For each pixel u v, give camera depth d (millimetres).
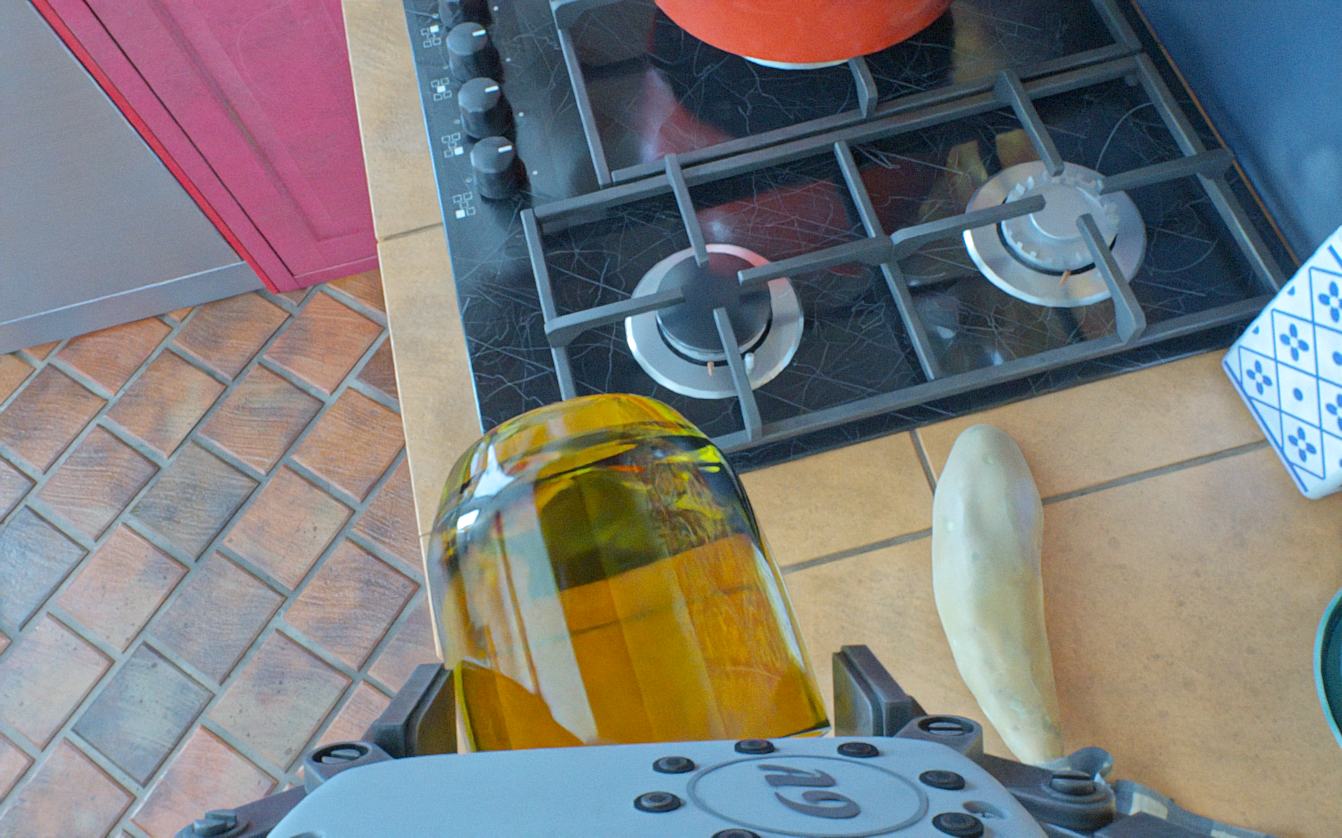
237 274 1697
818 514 589
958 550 526
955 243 652
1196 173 644
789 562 579
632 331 642
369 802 132
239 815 160
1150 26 718
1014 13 728
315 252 1673
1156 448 588
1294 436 558
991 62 711
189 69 1297
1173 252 635
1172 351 607
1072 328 619
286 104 1386
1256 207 643
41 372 1723
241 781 1407
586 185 697
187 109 1352
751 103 715
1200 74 679
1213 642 541
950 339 623
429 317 670
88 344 1739
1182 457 585
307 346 1696
